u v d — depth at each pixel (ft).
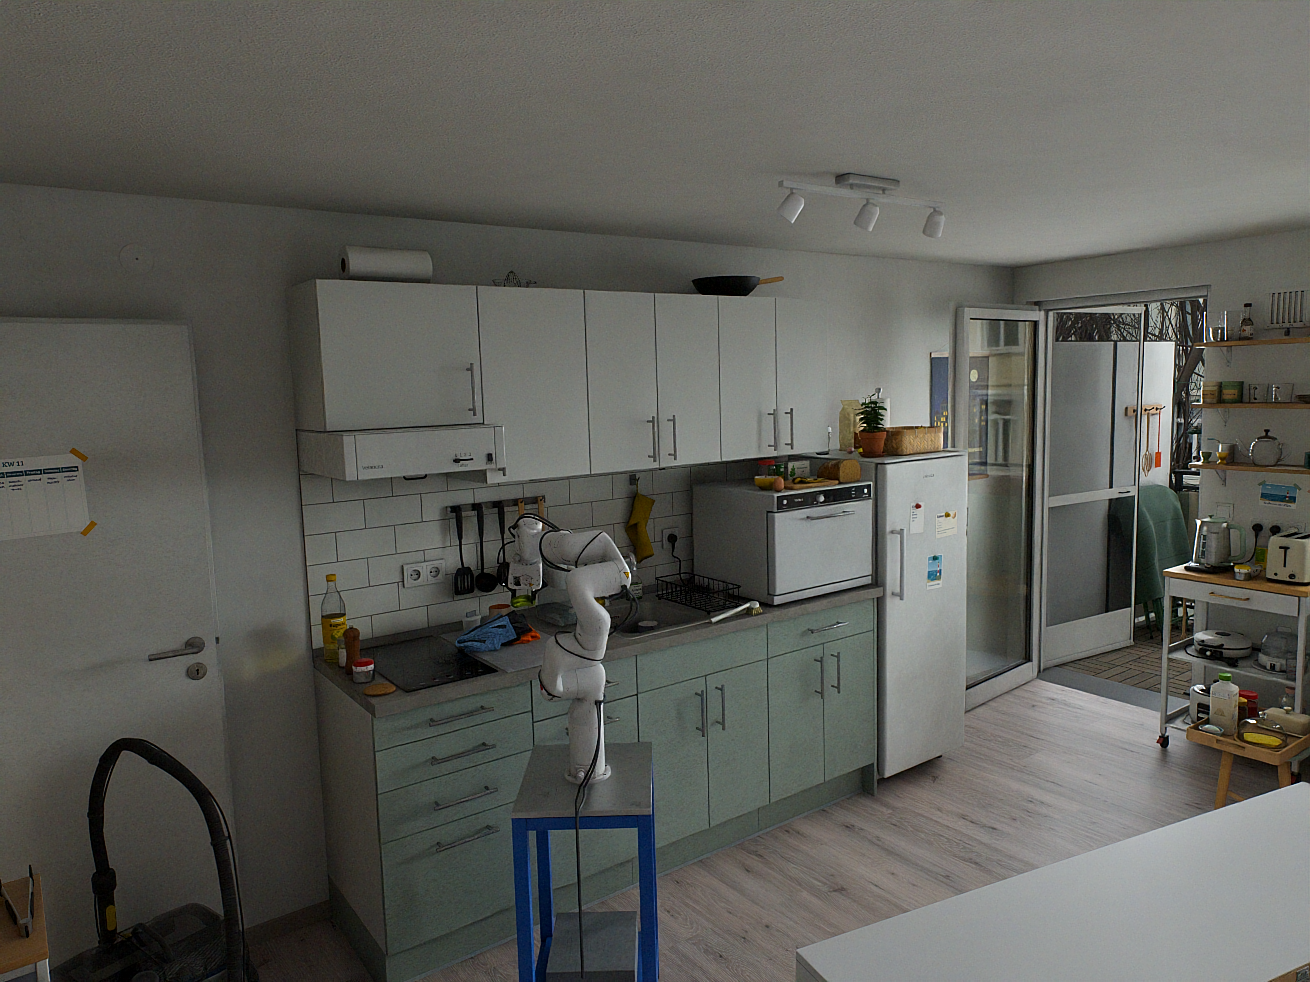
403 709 8.467
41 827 8.185
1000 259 15.512
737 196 9.441
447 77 5.564
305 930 9.993
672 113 6.438
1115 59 5.614
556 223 10.729
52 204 8.263
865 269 14.560
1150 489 20.039
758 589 11.550
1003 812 12.187
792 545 11.418
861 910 10.053
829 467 12.158
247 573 9.465
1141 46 5.403
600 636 7.598
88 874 8.428
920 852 11.228
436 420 9.393
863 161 8.061
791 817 12.092
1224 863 5.906
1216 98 6.516
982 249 14.159
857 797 12.720
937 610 13.140
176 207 8.833
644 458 10.973
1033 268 16.580
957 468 13.156
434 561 10.594
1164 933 5.196
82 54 5.063
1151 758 13.751
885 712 12.651
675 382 11.157
